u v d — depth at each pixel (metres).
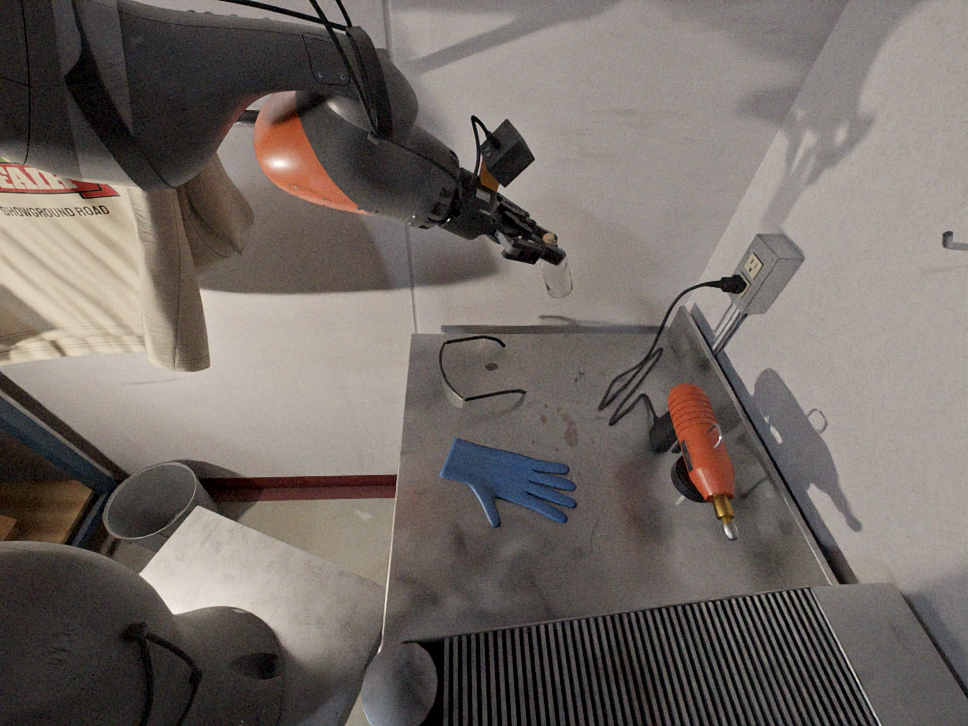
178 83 0.308
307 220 0.781
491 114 0.663
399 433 1.341
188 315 0.623
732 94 0.659
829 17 0.592
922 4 0.487
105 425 1.230
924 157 0.485
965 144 0.446
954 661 0.457
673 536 0.680
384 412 1.251
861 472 0.561
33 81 0.266
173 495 1.444
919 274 0.490
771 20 0.591
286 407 1.208
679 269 0.909
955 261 0.455
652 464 0.765
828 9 0.585
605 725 0.394
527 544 0.659
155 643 0.333
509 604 0.602
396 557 0.636
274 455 1.403
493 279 0.904
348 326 0.985
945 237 0.381
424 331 1.010
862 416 0.559
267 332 0.987
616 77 0.634
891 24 0.521
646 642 0.410
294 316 0.954
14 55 0.257
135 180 0.334
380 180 0.428
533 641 0.406
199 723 0.431
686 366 0.908
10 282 0.627
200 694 0.433
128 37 0.291
